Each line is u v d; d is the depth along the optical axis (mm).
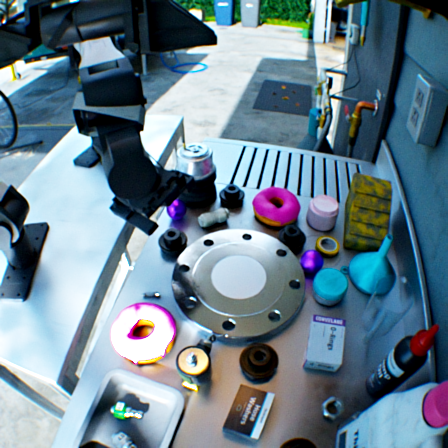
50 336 448
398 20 592
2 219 445
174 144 938
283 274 554
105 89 341
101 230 623
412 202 591
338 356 432
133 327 473
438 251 446
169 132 909
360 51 1101
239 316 496
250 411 381
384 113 781
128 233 666
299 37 6329
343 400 406
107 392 401
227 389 431
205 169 665
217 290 532
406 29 601
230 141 928
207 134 2733
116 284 1446
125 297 548
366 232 606
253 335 473
